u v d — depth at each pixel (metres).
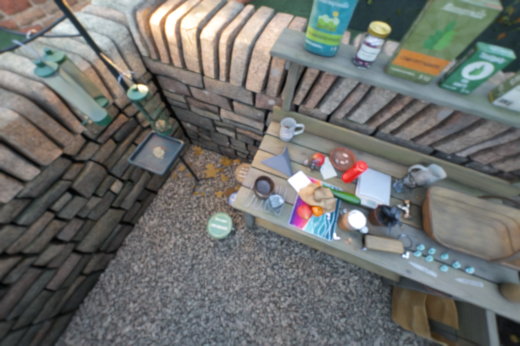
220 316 1.385
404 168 1.044
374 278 1.543
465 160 0.937
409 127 0.878
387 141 1.006
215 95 1.220
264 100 1.075
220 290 1.456
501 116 0.537
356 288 1.505
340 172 1.012
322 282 1.512
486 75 0.511
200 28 0.897
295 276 1.520
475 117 0.742
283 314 1.401
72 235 1.120
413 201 0.959
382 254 0.837
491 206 0.852
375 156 1.069
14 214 0.839
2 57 0.854
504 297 0.788
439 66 0.526
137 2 0.940
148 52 1.110
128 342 1.287
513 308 0.772
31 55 0.881
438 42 0.483
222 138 1.662
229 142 1.729
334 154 1.053
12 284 0.939
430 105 0.787
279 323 1.382
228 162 1.940
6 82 0.805
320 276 1.531
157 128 0.841
